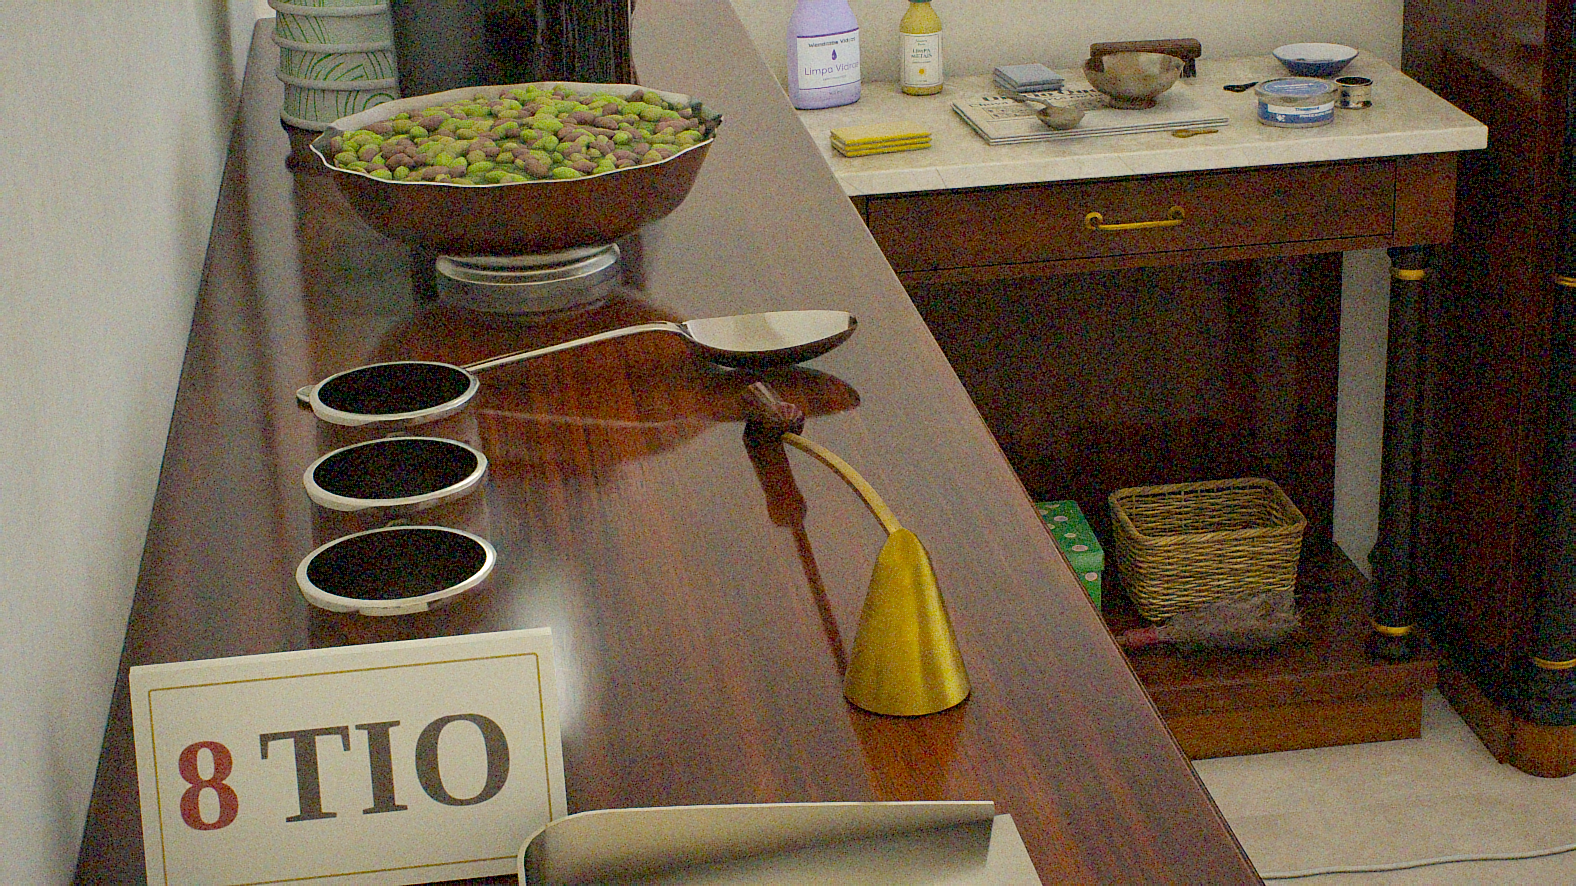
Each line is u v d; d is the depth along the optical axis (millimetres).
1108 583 3717
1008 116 3263
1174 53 3445
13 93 571
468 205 872
